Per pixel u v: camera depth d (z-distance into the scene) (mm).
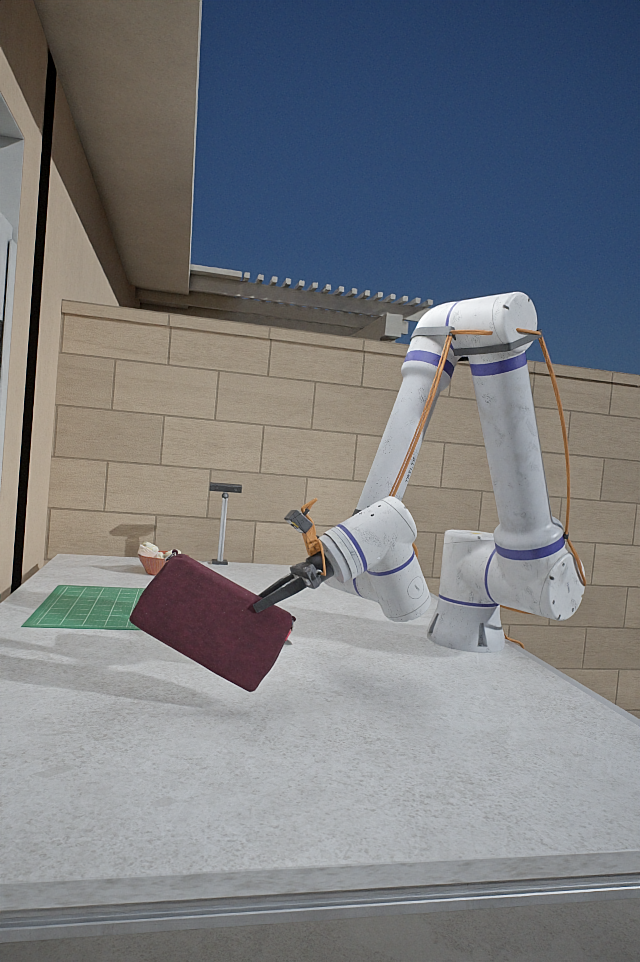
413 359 1419
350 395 2798
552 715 1232
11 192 1826
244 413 2704
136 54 2014
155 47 1970
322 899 741
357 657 1485
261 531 2748
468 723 1157
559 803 902
